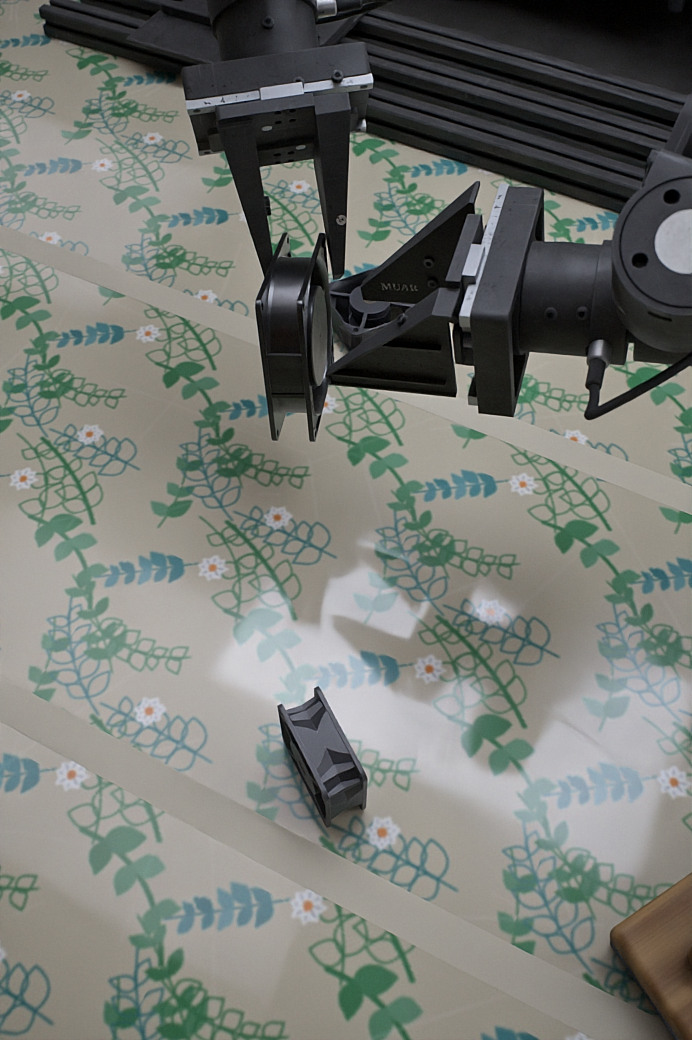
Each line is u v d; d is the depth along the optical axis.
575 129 0.863
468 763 0.563
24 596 0.624
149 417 0.707
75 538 0.649
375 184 0.855
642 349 0.460
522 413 0.709
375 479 0.676
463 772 0.560
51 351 0.744
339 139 0.511
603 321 0.453
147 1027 0.485
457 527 0.654
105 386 0.724
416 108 0.872
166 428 0.701
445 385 0.511
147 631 0.610
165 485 0.673
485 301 0.447
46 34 0.991
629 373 0.731
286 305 0.520
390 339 0.477
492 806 0.549
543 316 0.464
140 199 0.844
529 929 0.511
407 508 0.662
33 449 0.691
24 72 0.956
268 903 0.519
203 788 0.554
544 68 0.906
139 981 0.497
